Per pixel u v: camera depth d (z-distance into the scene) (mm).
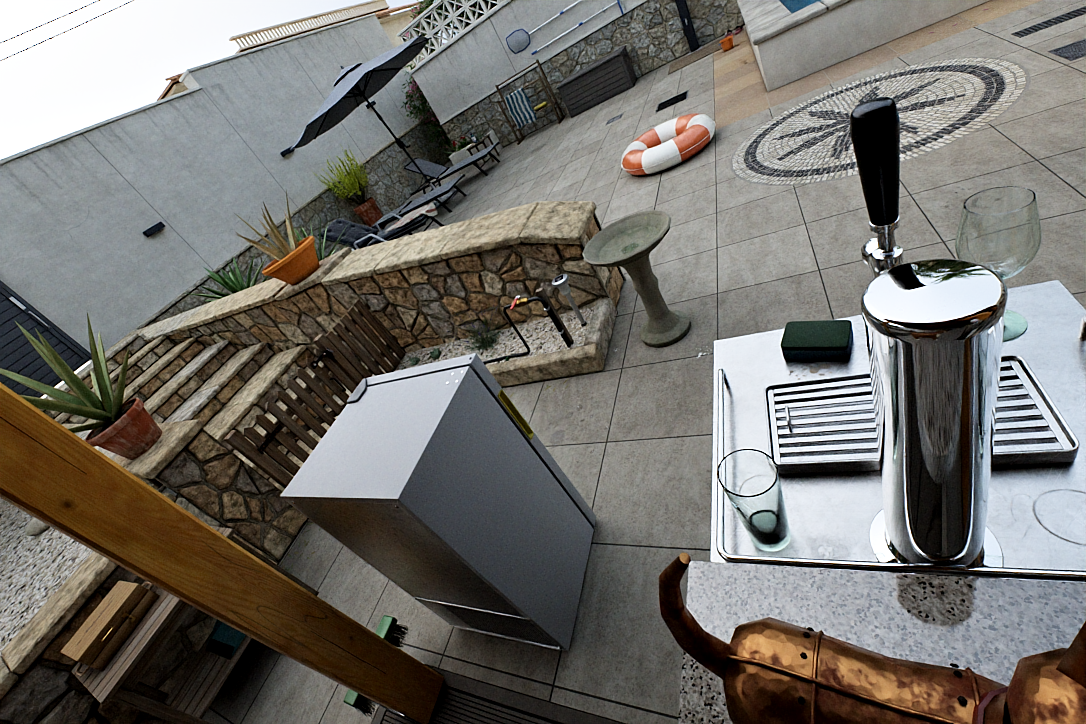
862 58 3556
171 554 937
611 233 2140
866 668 241
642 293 2095
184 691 1805
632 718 1144
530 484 1330
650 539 1489
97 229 5968
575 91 7658
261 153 8192
